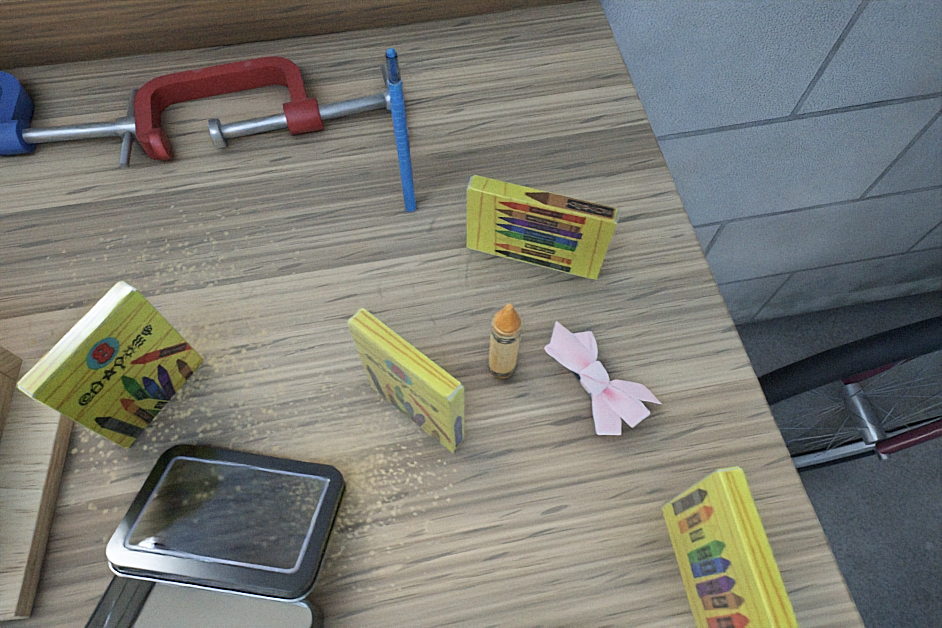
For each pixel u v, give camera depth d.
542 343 0.432
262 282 0.452
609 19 0.631
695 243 0.468
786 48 0.712
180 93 0.521
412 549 0.372
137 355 0.364
